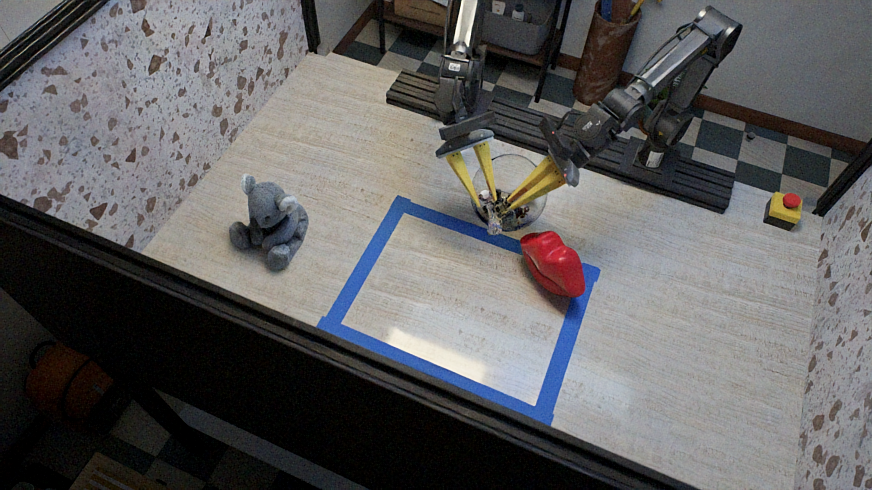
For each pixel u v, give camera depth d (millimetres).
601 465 676
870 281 1262
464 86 1365
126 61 1268
